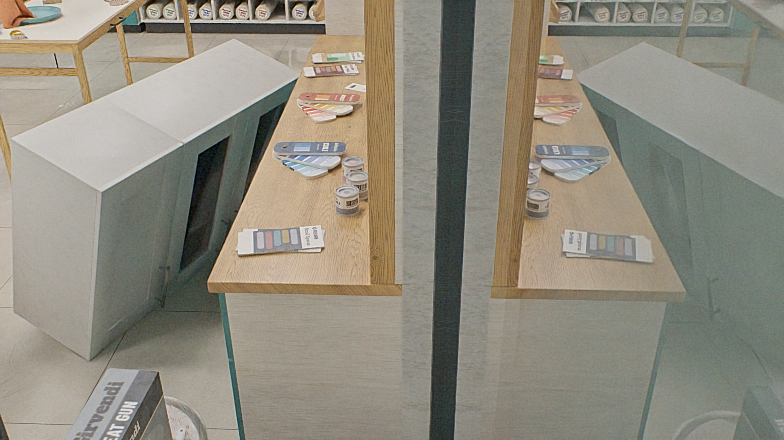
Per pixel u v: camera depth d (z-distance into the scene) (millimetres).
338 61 2969
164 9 6057
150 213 2527
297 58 5592
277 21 6055
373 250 1605
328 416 1850
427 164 1333
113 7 3747
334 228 1856
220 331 2783
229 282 1657
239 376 1797
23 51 3247
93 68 5412
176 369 2602
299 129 2395
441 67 1193
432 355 1485
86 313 2512
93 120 2446
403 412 1630
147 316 2864
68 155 2277
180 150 2486
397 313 1685
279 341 1739
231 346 1768
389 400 1815
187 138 2517
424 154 1324
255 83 2926
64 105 4780
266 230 1833
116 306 2634
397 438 1877
